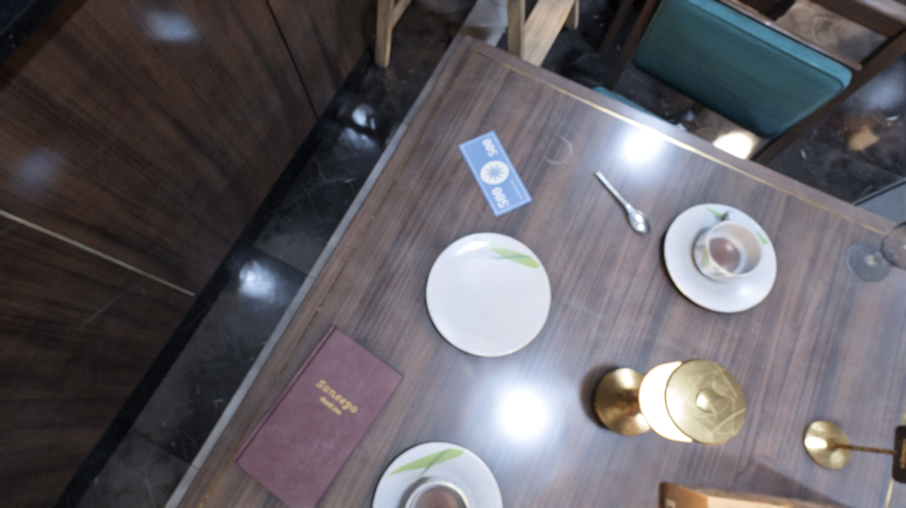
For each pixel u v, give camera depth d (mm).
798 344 771
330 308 769
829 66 878
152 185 1062
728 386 514
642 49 1093
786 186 850
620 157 859
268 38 1193
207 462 701
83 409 1190
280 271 1551
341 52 1541
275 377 737
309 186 1637
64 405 1126
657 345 765
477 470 692
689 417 504
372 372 731
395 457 709
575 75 1790
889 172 1706
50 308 967
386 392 723
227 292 1527
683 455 719
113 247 1040
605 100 891
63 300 986
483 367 749
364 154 1677
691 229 810
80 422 1202
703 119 1750
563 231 816
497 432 722
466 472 694
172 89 994
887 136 1747
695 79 1065
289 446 699
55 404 1099
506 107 882
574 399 739
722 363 760
